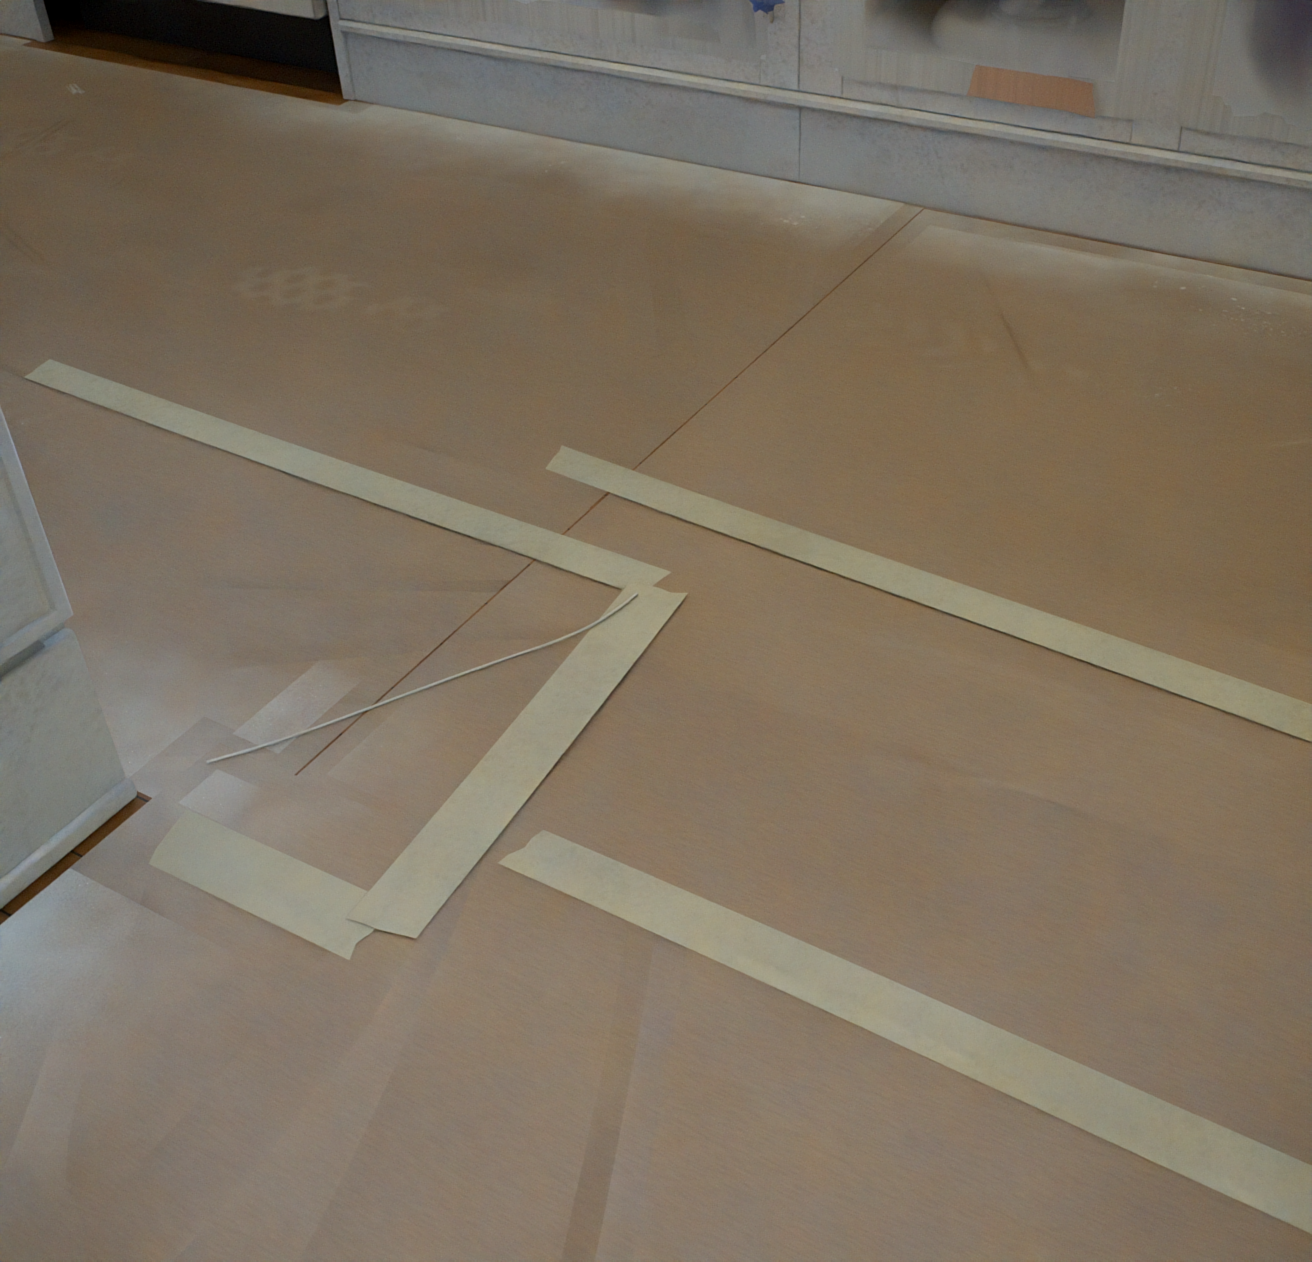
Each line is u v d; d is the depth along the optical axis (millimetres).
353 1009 882
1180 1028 851
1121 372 1430
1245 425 1348
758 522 1256
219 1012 884
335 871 968
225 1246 769
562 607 1179
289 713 1093
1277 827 968
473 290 1621
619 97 1888
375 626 1169
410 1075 845
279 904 947
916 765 1026
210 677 1128
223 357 1523
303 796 1023
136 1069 855
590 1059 849
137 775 1047
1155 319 1510
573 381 1457
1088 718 1056
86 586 1225
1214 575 1177
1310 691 1067
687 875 956
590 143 1943
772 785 1016
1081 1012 863
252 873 968
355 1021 875
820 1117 814
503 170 1883
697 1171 792
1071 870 947
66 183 1904
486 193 1828
